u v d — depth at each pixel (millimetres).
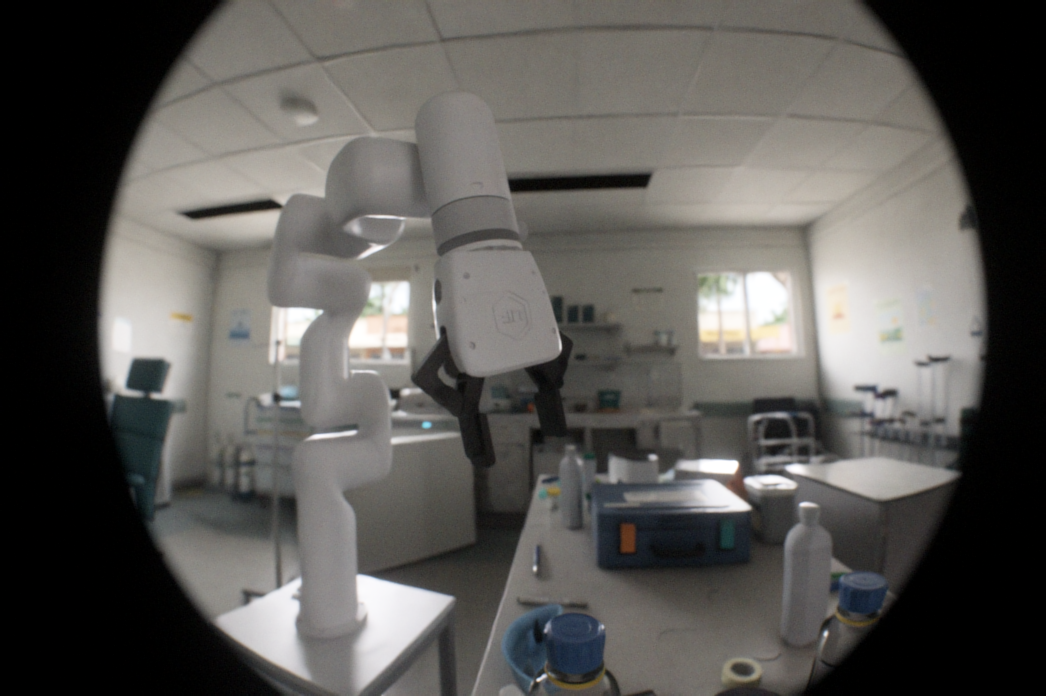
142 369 1643
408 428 3491
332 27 1448
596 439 3657
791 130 2184
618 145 2417
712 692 450
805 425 3305
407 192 365
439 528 2601
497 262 320
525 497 3093
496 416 3154
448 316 297
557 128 2240
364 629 583
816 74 1694
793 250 3746
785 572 552
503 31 1543
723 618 624
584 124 2203
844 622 322
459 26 1506
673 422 3009
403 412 3339
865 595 313
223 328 4081
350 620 589
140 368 1646
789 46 1550
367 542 2276
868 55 1508
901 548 900
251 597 1845
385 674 492
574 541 995
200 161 2308
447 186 314
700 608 663
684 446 2971
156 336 3369
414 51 1627
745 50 1605
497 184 326
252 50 1493
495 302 311
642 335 3749
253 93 1773
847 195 3002
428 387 286
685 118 2131
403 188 361
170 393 3510
